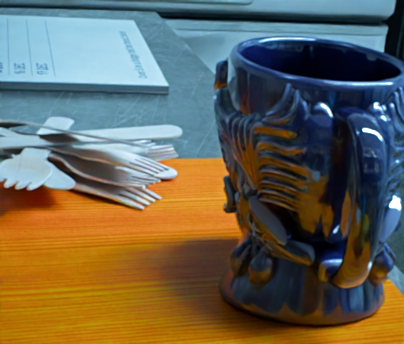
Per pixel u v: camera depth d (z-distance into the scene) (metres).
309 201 0.398
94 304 0.425
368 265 0.385
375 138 0.374
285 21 1.531
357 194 0.372
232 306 0.432
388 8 1.543
